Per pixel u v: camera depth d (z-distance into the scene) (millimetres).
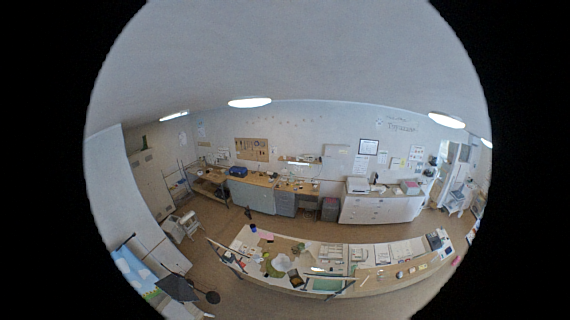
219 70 357
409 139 1845
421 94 404
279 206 2648
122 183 530
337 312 699
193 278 1032
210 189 3392
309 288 772
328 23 139
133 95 217
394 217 1983
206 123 3122
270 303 947
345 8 90
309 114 2333
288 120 2481
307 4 96
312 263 1049
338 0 76
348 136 2247
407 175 2045
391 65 242
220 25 123
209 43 170
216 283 1108
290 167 2787
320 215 2757
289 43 228
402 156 1991
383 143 2067
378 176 2147
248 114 2679
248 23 137
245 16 116
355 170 2396
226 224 2430
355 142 2239
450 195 1556
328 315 682
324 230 2328
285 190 2444
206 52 205
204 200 3114
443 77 129
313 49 256
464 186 1081
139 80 158
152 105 539
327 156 2365
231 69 374
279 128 2584
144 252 538
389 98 885
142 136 1678
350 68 368
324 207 2435
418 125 1677
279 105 2435
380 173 2248
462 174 1230
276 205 2663
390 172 2169
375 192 2067
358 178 2302
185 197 2824
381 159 2164
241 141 2902
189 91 552
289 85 813
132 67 86
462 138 1094
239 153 3006
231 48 220
